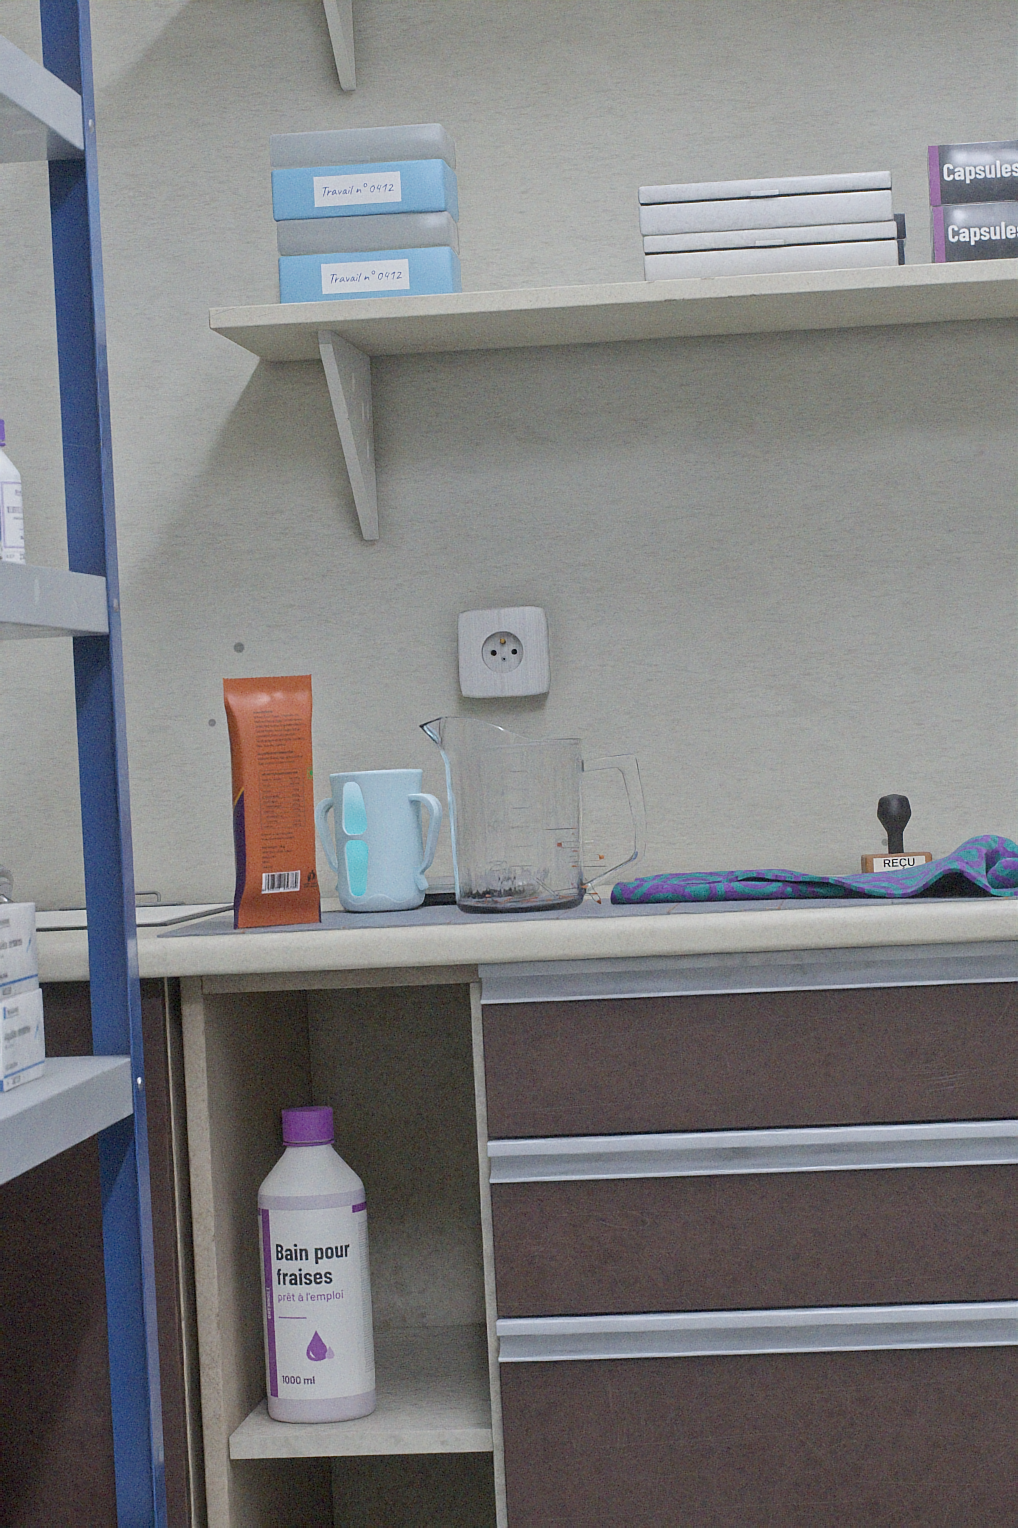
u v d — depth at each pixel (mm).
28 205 3529
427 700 3499
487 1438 2968
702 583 3472
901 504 3452
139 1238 2840
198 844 3522
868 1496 2908
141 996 2960
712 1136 2906
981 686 3448
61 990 2966
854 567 3457
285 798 2959
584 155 3477
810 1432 2911
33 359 3531
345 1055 3501
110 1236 2842
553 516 3484
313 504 3507
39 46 3526
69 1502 2972
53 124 2694
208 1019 2994
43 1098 2516
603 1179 2925
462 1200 3492
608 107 3474
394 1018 3496
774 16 3457
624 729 3481
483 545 3491
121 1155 2840
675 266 3187
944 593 3450
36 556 3534
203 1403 2978
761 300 3190
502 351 3487
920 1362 2902
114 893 2838
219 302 3513
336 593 3506
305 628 3509
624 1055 2922
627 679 3480
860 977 2912
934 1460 2902
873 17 3448
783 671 3465
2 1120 2394
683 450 3472
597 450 3479
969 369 3444
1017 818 3446
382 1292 3501
